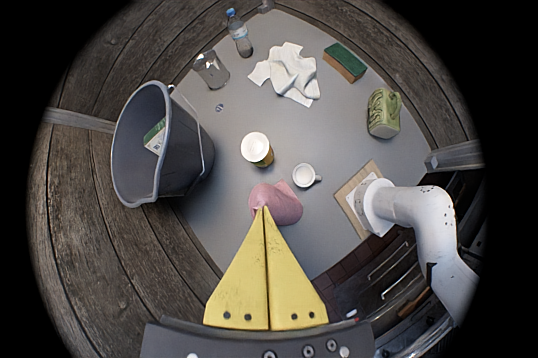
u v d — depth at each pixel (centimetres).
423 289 41.6
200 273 44.5
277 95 40.0
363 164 36.1
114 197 30.9
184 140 27.5
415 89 19.5
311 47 33.5
